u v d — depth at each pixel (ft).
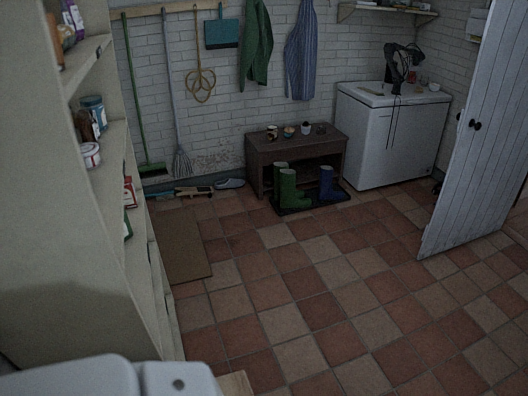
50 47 1.066
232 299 6.200
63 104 1.189
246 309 6.004
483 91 4.708
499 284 6.165
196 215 8.406
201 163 9.099
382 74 9.454
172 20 6.768
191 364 1.384
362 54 8.855
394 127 8.165
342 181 9.692
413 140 8.671
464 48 7.528
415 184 9.540
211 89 7.845
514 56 4.496
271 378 4.843
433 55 8.633
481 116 5.014
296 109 9.173
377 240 7.528
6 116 1.114
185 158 8.570
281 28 7.719
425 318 5.641
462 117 4.987
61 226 1.472
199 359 5.116
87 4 2.995
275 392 4.636
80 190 1.414
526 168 6.470
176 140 8.464
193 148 8.764
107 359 1.172
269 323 5.742
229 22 6.989
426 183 9.585
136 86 7.325
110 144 3.240
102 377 1.104
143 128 7.963
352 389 4.615
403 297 6.113
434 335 5.316
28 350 1.846
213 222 8.168
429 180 9.735
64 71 1.518
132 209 4.096
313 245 7.445
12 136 1.164
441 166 9.448
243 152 9.369
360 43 8.637
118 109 3.781
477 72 4.449
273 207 8.611
